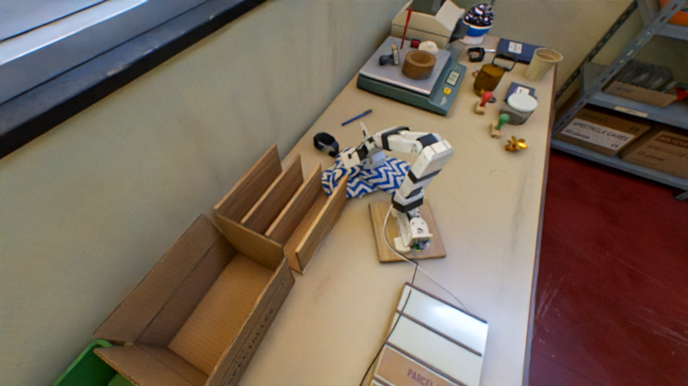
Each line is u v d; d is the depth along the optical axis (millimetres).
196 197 537
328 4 683
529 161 769
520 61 1060
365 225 645
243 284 558
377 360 475
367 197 691
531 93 928
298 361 485
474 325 500
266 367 479
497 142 811
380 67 914
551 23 1692
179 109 423
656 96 1440
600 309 1310
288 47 607
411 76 870
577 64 1781
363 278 572
